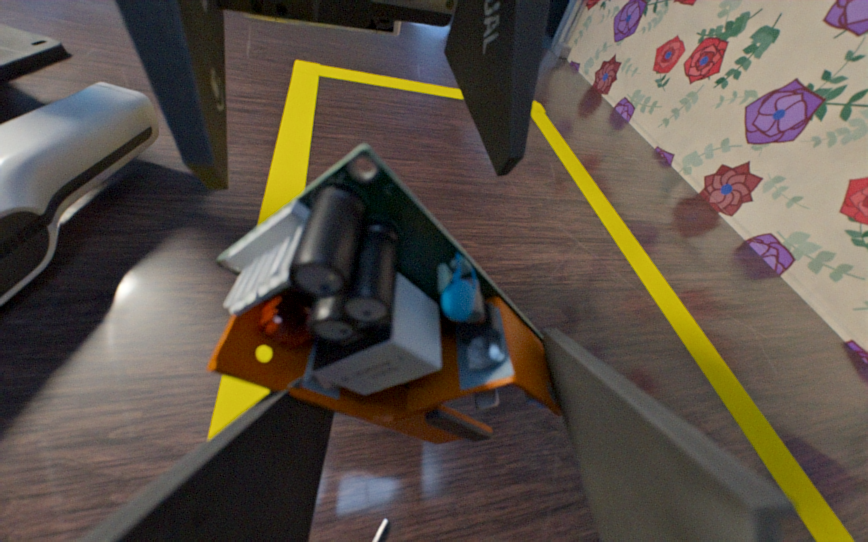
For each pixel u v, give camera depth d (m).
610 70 0.674
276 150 0.330
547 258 0.324
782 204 0.405
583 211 0.393
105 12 0.423
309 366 0.082
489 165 0.409
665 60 0.556
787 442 0.255
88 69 0.341
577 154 0.488
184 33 0.067
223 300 0.220
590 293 0.307
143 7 0.064
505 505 0.184
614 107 0.663
